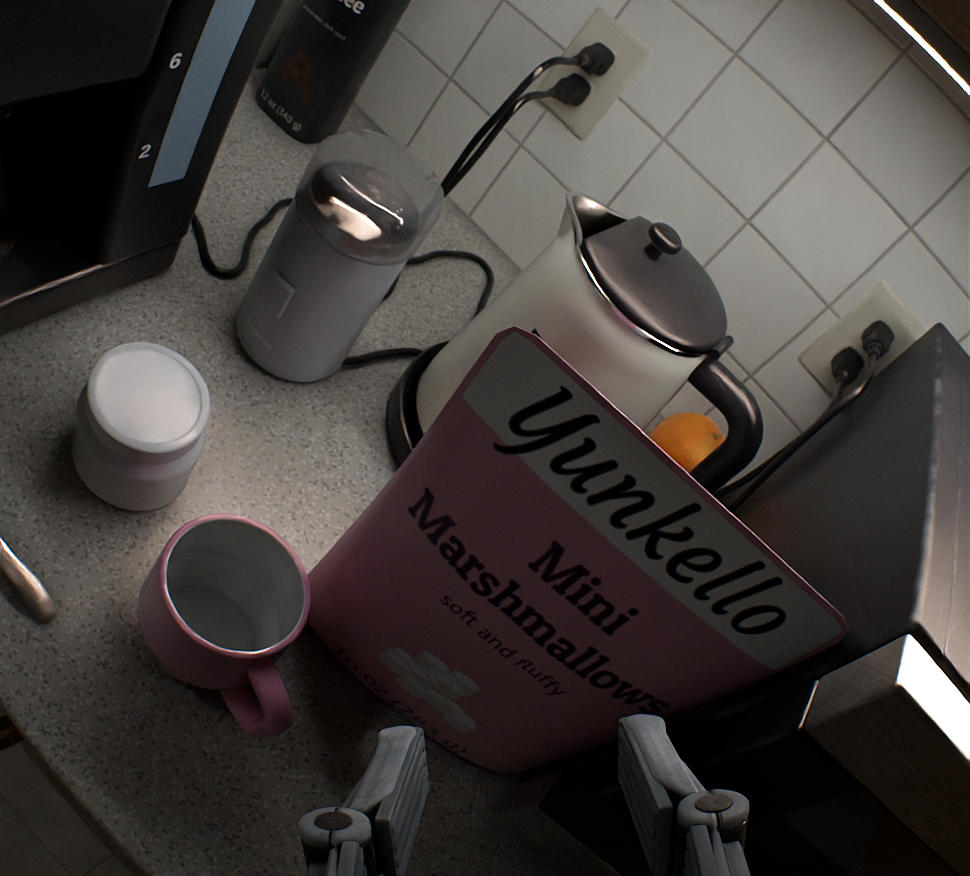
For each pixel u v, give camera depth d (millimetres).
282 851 317
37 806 804
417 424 541
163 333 513
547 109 723
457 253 753
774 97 600
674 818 145
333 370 562
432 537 325
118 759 307
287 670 401
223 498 457
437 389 530
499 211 793
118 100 394
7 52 273
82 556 375
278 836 323
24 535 361
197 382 418
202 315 543
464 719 370
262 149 708
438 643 345
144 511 419
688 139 657
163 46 361
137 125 395
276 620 385
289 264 481
